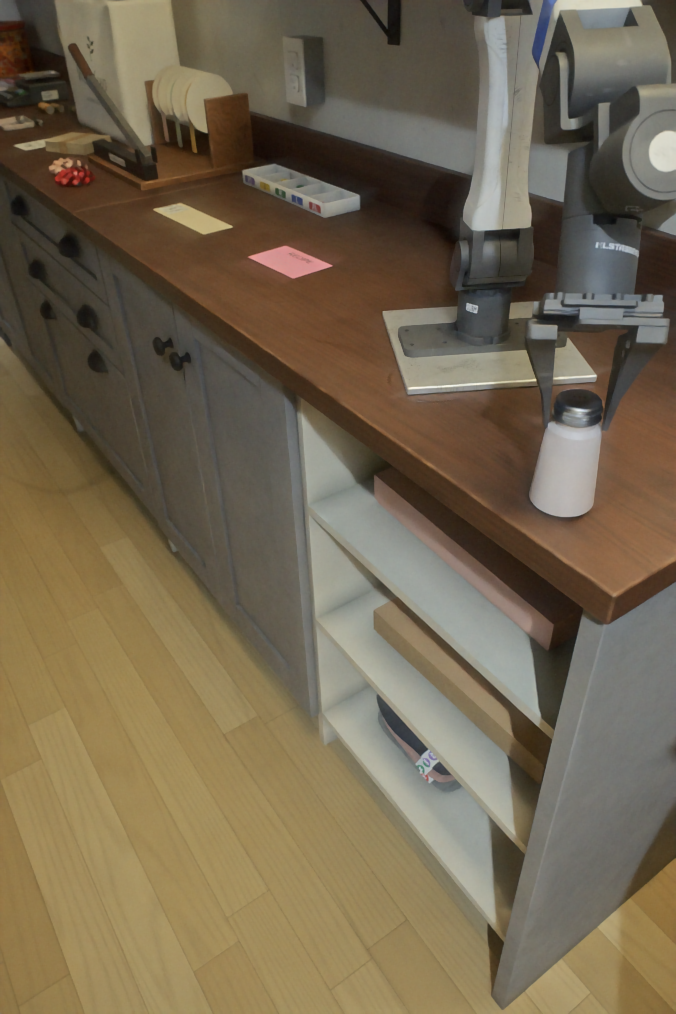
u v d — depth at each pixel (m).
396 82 1.321
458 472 0.736
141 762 1.525
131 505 2.210
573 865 0.967
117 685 1.683
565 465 0.640
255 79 1.692
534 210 1.145
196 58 1.879
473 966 1.208
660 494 0.697
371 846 1.370
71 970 1.223
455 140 1.255
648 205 0.488
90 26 1.866
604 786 0.871
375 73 1.357
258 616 1.554
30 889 1.329
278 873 1.337
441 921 1.264
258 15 1.592
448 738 1.115
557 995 1.172
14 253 2.282
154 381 1.558
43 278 2.075
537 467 0.668
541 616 0.894
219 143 1.615
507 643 0.928
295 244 1.277
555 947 1.146
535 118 1.107
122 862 1.362
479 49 0.751
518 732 1.057
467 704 1.120
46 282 2.062
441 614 0.971
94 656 1.753
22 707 1.644
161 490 1.832
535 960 1.113
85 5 1.860
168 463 1.700
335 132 1.518
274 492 1.205
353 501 1.166
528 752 1.034
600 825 0.945
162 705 1.636
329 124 1.525
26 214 1.917
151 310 1.408
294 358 0.941
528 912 0.959
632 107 0.471
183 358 1.300
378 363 0.923
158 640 1.786
